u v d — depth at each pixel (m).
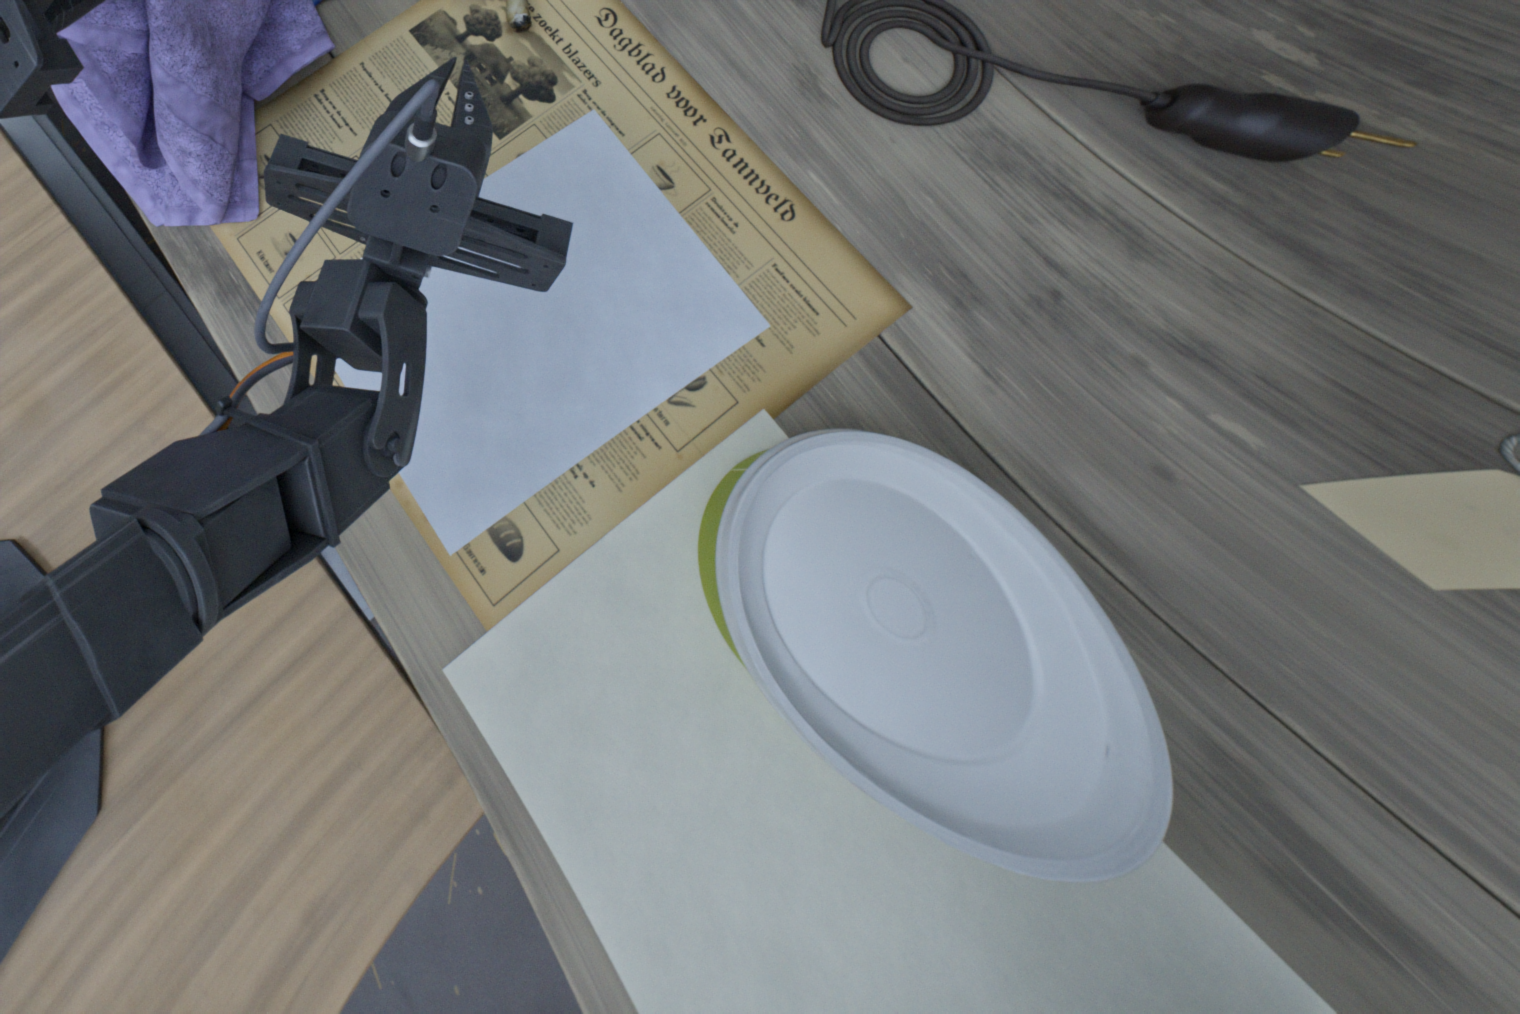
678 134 0.582
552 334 0.543
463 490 0.516
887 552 0.455
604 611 0.497
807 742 0.435
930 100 0.582
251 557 0.322
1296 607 0.507
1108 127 0.580
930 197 0.567
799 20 0.606
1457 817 0.491
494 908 1.174
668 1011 0.454
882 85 0.585
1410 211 0.565
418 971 1.160
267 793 0.540
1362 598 0.510
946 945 0.465
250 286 0.554
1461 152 0.575
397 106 0.447
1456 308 0.550
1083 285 0.551
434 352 0.540
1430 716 0.499
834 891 0.466
